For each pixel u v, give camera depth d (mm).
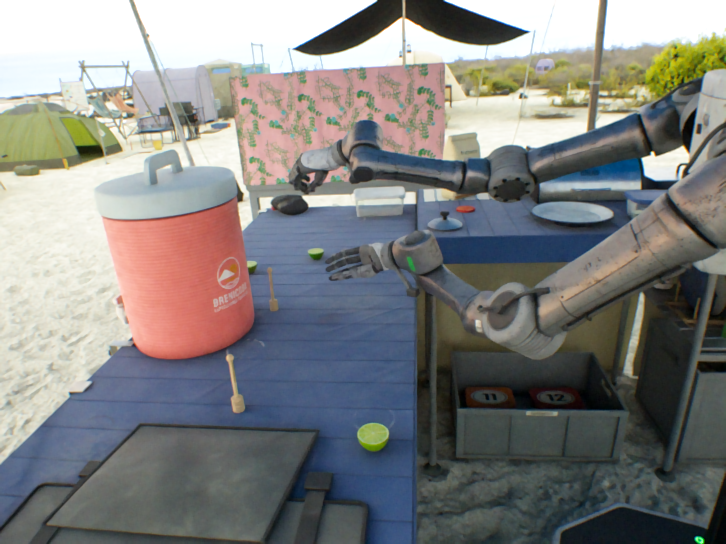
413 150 2796
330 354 998
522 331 727
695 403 1662
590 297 670
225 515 622
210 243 956
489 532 1570
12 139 9609
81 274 3998
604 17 3007
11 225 5657
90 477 702
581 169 1043
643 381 2050
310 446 737
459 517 1631
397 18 14376
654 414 1951
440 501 1698
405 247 1038
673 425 1647
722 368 2019
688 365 1553
